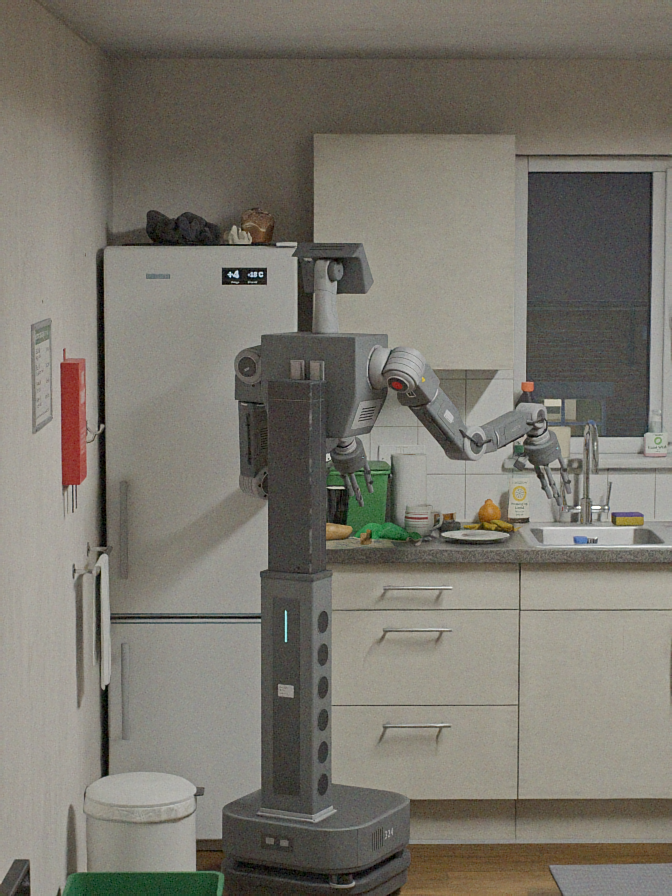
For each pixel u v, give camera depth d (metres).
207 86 6.790
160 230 6.440
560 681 6.432
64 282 5.435
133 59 6.777
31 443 4.770
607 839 6.548
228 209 6.830
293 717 5.811
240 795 6.409
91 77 6.136
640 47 6.331
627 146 6.831
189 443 6.300
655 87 6.814
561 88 6.809
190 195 6.823
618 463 6.898
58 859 5.291
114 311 6.258
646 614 6.416
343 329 6.552
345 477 6.443
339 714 6.430
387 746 6.443
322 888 5.765
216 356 6.276
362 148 6.498
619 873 6.224
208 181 6.820
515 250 6.983
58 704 5.294
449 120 6.813
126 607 6.346
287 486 5.776
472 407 6.901
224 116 6.800
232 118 6.801
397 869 5.959
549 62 6.800
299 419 5.741
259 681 6.375
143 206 6.824
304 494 5.754
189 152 6.810
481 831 6.541
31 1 4.776
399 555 6.345
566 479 6.382
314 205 6.513
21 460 4.600
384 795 6.088
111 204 6.776
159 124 6.799
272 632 5.820
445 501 6.930
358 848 5.776
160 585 6.341
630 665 6.430
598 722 6.446
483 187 6.516
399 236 6.527
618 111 6.820
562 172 6.989
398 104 6.806
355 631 6.406
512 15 5.348
